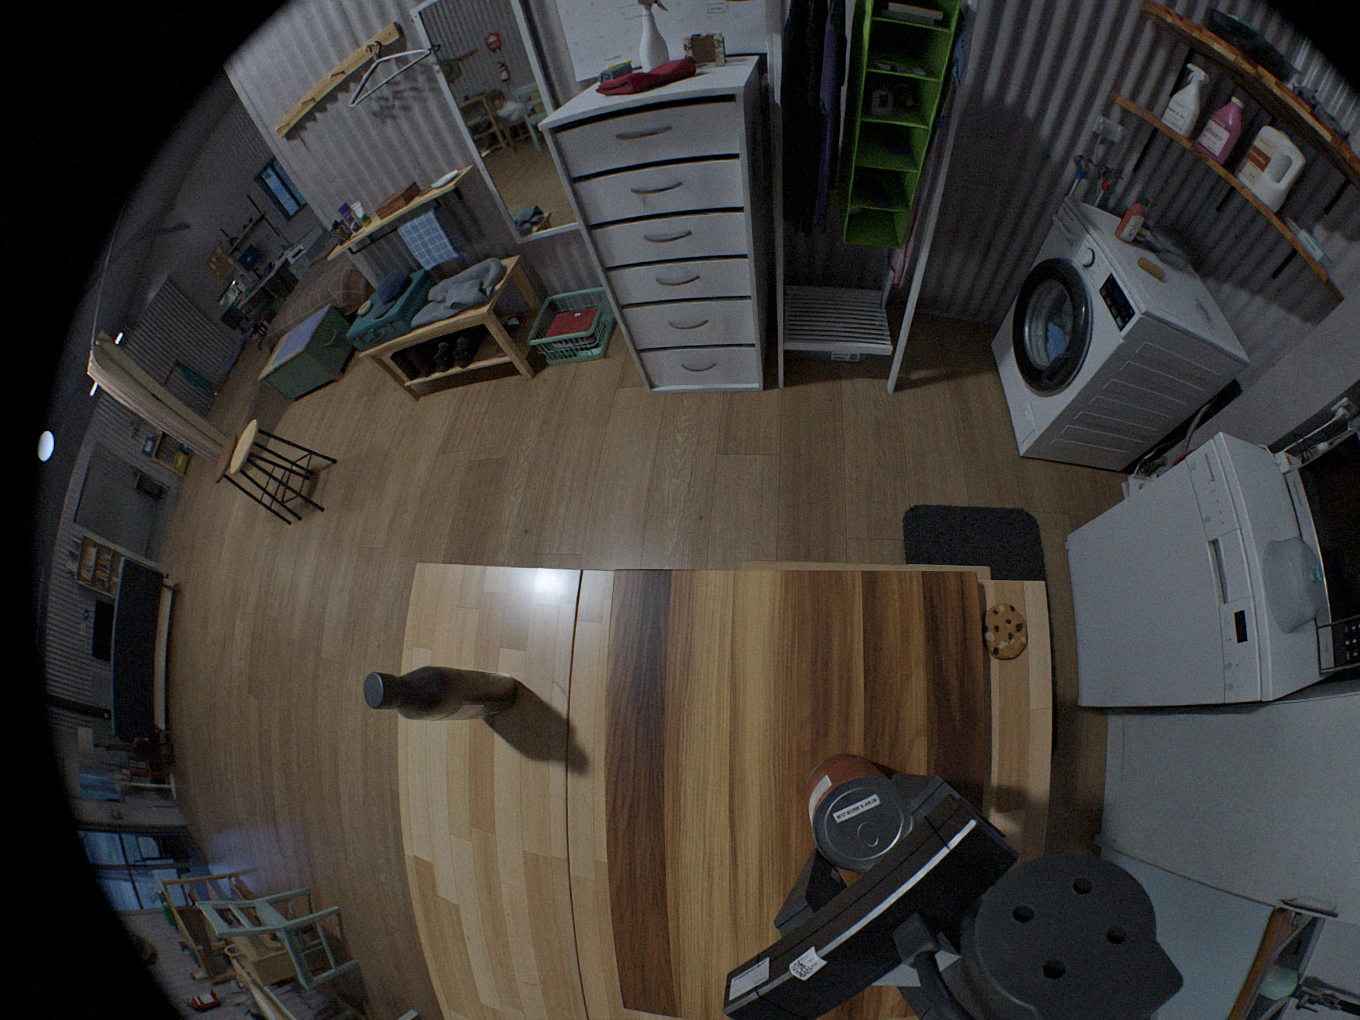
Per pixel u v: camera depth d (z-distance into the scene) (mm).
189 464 1967
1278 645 473
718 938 333
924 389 1597
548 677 437
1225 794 598
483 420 1612
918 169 742
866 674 407
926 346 1662
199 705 1151
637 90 516
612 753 388
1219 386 837
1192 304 732
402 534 1474
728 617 423
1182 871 647
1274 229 432
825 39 408
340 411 1730
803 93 560
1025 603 452
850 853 267
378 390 1739
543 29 420
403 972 890
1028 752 406
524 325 1586
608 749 389
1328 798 271
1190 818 696
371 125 455
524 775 405
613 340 1700
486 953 330
